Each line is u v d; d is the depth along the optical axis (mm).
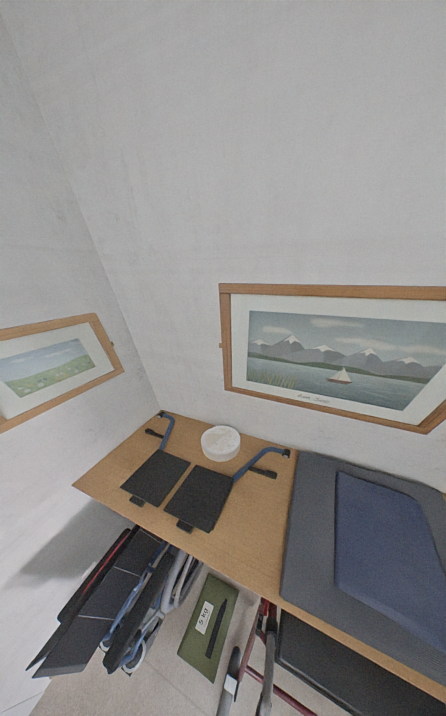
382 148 256
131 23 270
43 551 609
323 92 247
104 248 515
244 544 490
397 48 213
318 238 338
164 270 488
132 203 418
